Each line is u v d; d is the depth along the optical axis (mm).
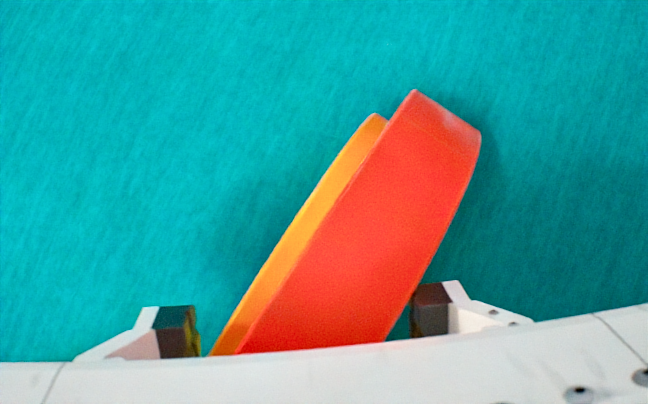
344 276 157
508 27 272
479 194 262
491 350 119
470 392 106
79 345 249
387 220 165
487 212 261
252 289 170
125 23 267
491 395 104
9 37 265
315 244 159
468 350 120
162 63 265
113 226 256
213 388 114
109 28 267
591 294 257
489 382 108
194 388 114
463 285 257
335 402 107
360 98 265
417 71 268
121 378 118
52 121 261
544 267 258
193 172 260
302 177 261
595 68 271
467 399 104
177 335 160
